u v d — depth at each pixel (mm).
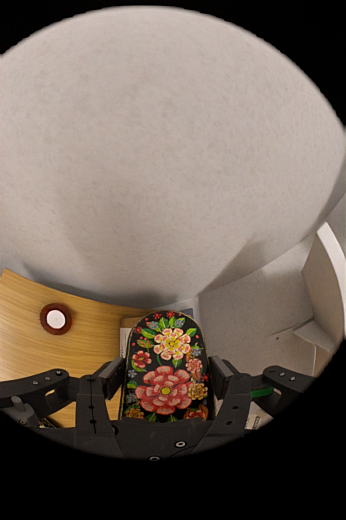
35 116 59
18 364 101
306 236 172
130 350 79
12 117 50
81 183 113
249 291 277
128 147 91
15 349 120
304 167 70
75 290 390
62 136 78
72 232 167
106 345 249
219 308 333
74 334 226
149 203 132
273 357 119
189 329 88
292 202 113
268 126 58
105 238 175
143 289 339
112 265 234
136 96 61
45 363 144
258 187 108
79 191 120
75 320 248
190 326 90
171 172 107
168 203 132
